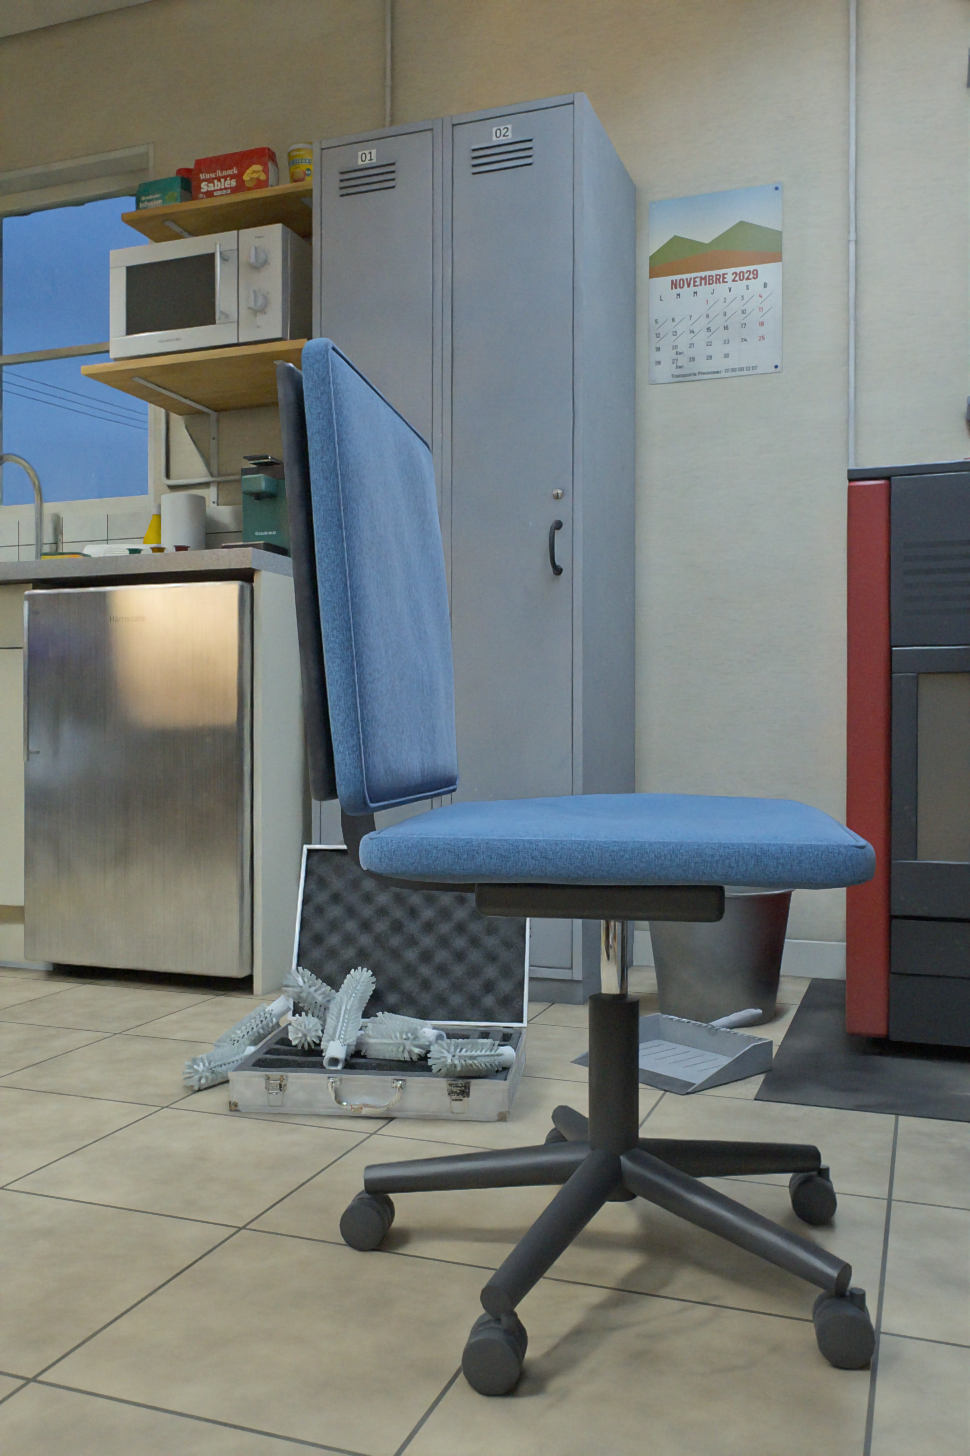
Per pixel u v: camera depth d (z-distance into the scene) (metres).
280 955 2.553
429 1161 1.270
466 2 2.952
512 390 2.437
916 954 1.986
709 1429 0.944
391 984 2.045
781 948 2.258
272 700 2.520
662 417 2.789
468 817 1.110
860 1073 1.918
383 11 3.028
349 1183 1.455
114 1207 1.381
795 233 2.686
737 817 1.176
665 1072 1.909
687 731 2.771
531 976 2.427
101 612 2.566
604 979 1.232
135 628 2.537
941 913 1.960
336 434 1.080
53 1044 2.095
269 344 2.687
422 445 1.408
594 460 2.468
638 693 2.810
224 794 2.464
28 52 3.405
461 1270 1.221
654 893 1.145
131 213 2.990
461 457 2.475
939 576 1.976
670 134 2.781
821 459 2.668
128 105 3.290
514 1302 1.011
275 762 2.532
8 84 3.429
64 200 3.469
